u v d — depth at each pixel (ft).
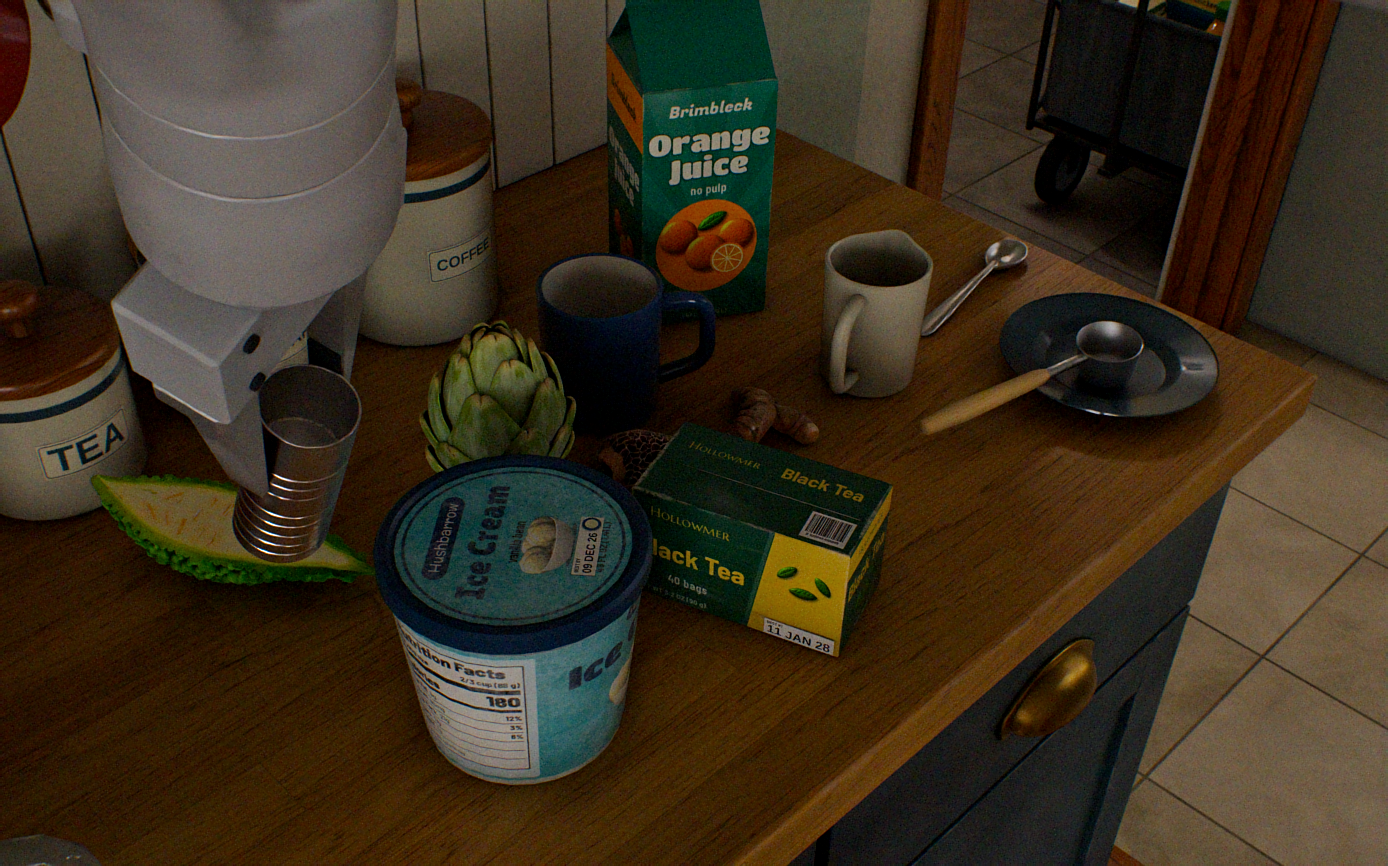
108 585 2.887
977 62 11.961
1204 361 3.488
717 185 3.424
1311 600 7.259
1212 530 3.795
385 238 1.360
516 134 4.066
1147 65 9.090
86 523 3.023
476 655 2.292
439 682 2.388
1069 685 3.326
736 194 3.454
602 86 4.218
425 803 2.507
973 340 3.614
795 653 2.796
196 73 1.005
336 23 1.051
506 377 2.799
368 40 1.090
